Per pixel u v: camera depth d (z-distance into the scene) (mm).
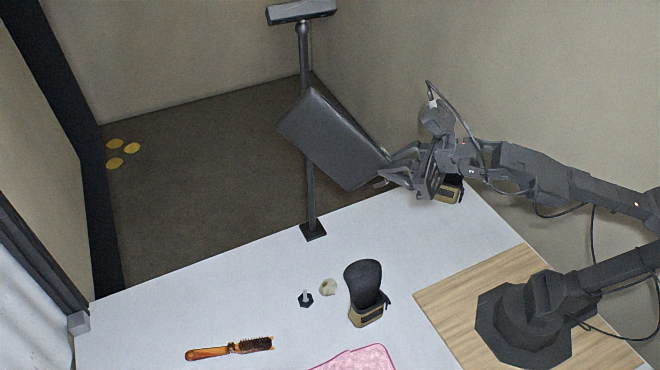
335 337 995
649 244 764
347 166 807
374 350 969
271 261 1144
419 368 944
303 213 2255
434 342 984
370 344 983
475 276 1092
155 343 990
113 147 2639
